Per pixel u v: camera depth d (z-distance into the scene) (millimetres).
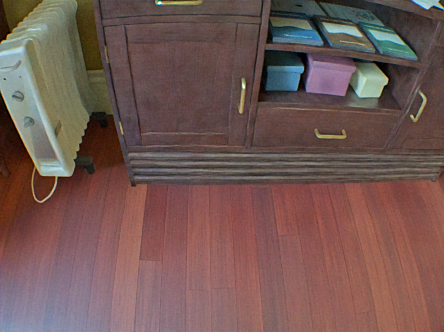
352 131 990
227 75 835
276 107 918
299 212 1129
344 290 925
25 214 1058
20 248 961
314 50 770
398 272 956
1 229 1001
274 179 1165
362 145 1041
